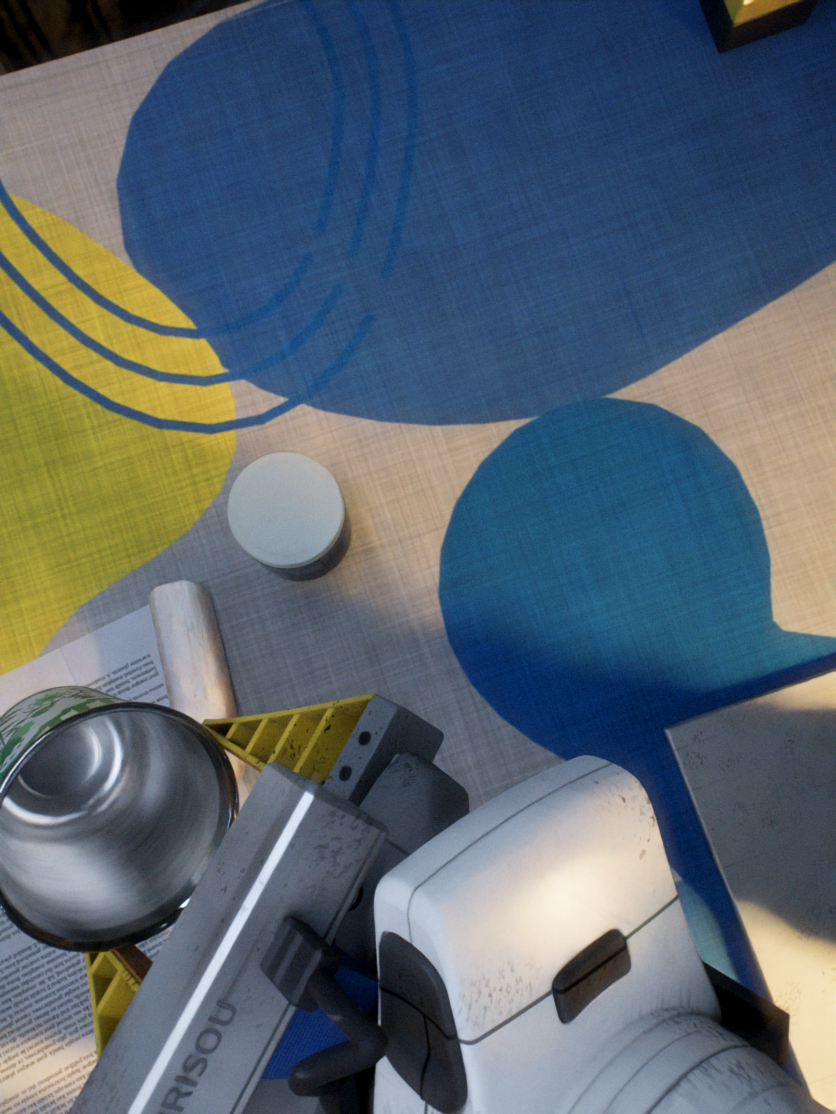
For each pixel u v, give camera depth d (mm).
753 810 690
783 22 762
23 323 740
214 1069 216
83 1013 678
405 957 192
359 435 732
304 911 223
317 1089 208
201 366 737
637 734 706
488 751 703
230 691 695
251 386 736
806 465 732
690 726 696
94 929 338
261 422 732
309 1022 233
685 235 754
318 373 737
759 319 746
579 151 762
